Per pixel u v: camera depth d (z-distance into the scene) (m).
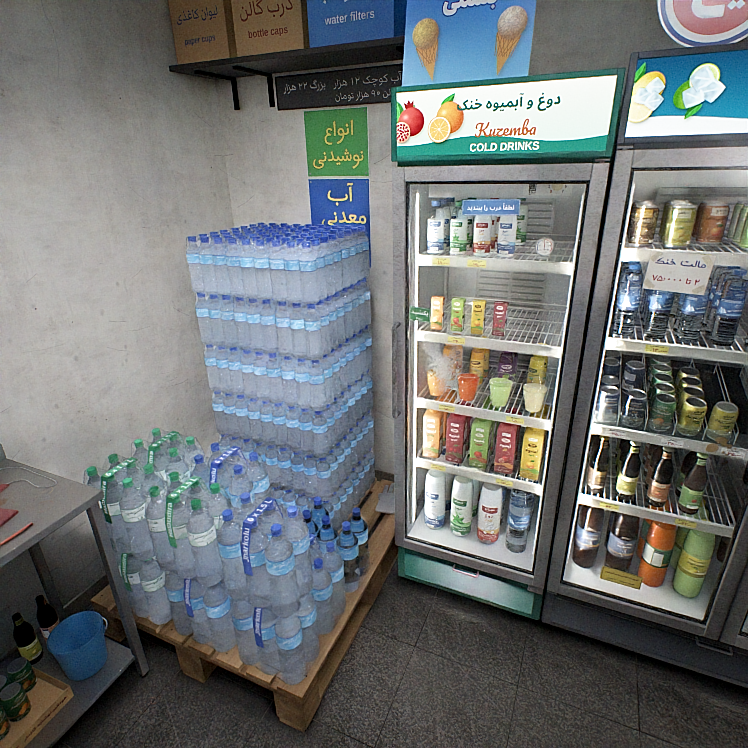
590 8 1.737
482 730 1.673
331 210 2.425
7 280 1.696
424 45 1.435
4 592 1.840
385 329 2.558
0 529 1.402
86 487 1.576
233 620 1.635
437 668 1.880
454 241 1.639
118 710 1.762
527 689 1.800
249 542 1.440
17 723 1.611
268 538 1.511
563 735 1.653
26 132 1.684
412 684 1.825
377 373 2.681
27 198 1.717
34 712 1.642
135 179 2.099
